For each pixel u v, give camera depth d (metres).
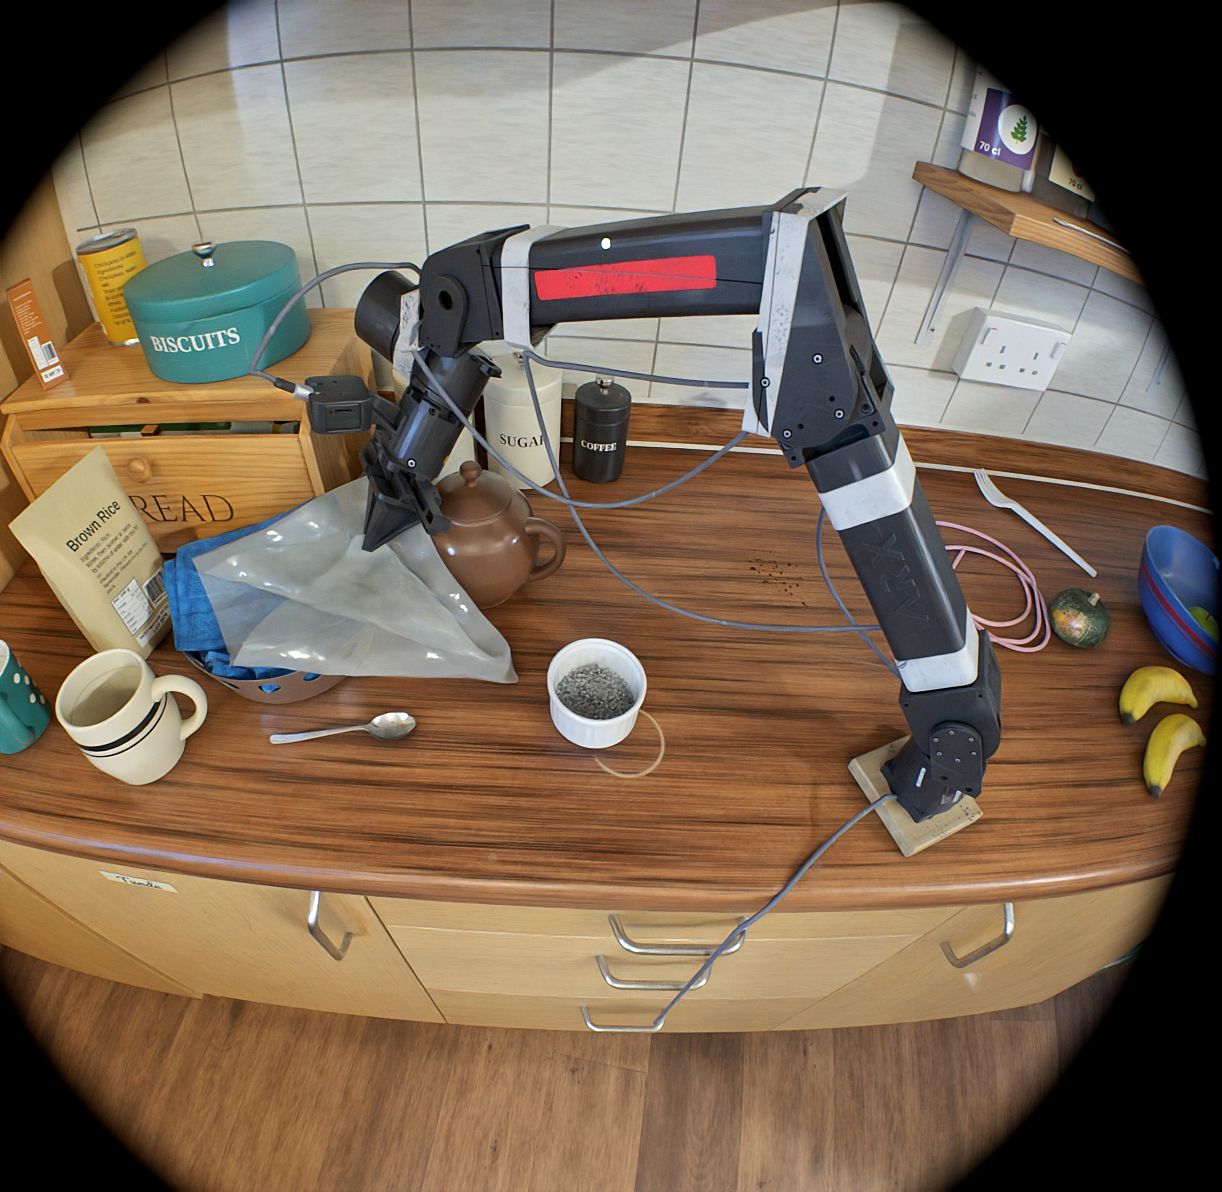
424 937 0.607
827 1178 0.946
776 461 0.840
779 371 0.306
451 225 0.667
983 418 0.806
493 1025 0.991
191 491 0.597
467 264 0.378
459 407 0.474
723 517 0.747
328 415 0.431
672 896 0.441
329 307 0.735
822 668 0.589
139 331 0.530
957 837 0.470
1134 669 0.601
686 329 0.747
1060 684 0.584
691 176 0.622
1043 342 0.688
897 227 0.642
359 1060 1.069
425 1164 0.960
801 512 0.762
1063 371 0.743
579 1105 1.039
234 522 0.627
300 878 0.442
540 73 0.557
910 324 0.722
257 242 0.610
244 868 0.439
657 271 0.324
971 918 0.555
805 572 0.684
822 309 0.277
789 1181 0.948
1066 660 0.607
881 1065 1.078
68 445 0.552
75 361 0.603
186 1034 1.064
